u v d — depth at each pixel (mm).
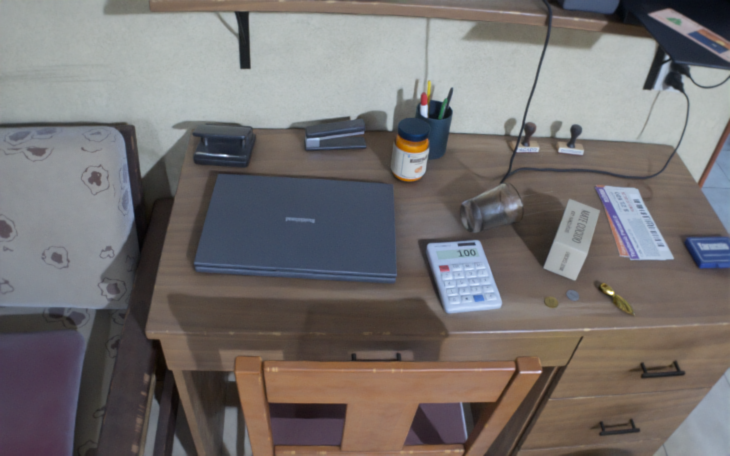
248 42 1212
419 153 1194
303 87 1301
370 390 788
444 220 1177
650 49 1269
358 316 1001
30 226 1204
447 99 1257
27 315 1346
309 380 760
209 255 1035
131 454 991
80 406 1199
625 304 1048
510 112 1375
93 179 1168
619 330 1021
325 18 1193
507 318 1019
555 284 1081
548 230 1180
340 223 1113
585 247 1051
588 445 1375
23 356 1150
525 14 871
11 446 1018
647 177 1322
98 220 1217
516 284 1074
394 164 1232
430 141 1276
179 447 1587
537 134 1422
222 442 1602
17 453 1016
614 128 1418
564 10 893
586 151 1381
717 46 794
